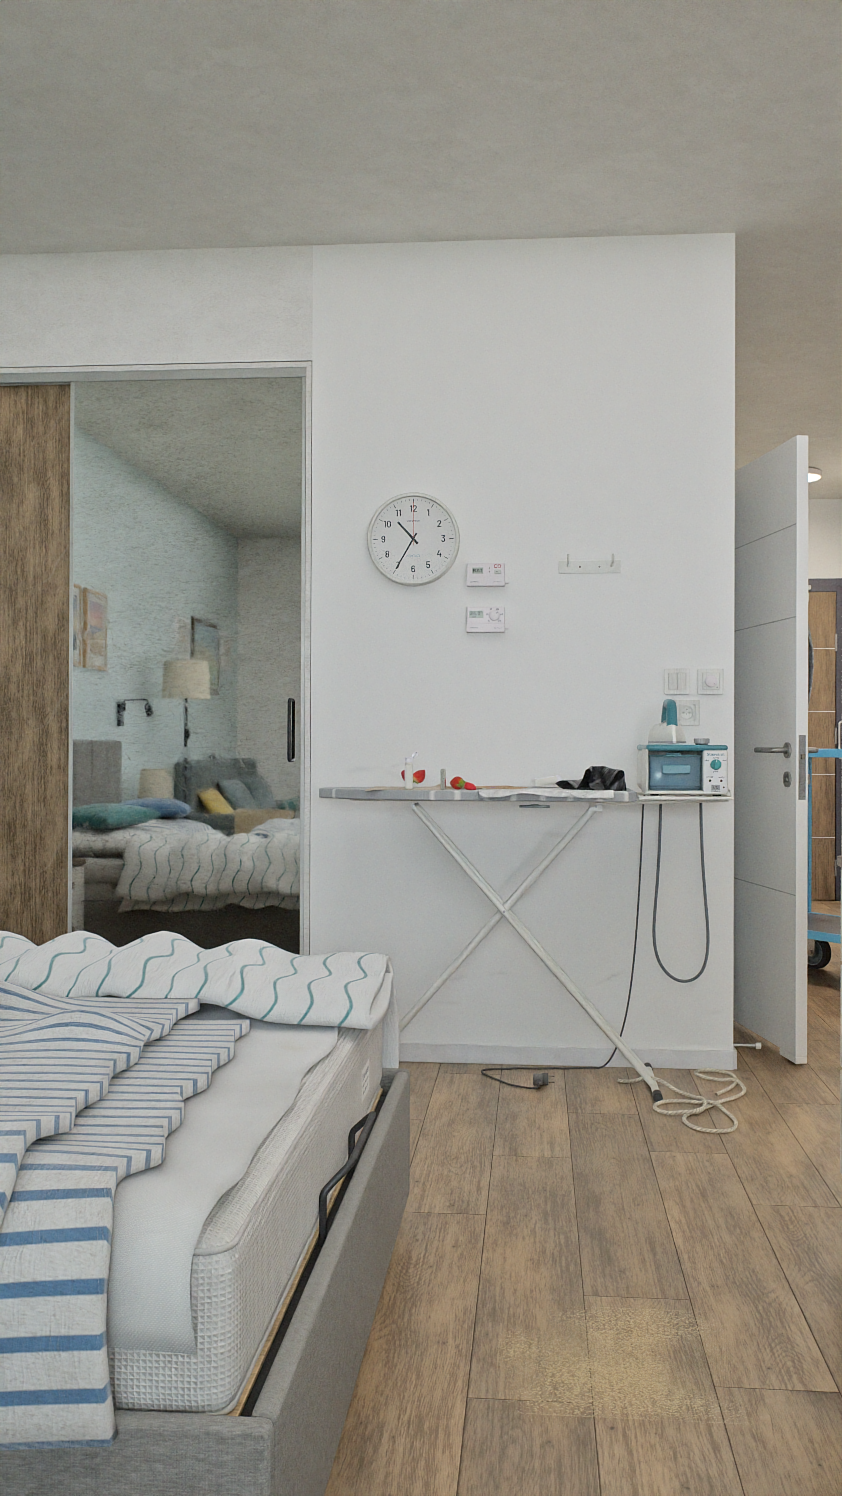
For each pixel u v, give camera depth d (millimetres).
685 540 4115
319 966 2607
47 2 2844
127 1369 1384
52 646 4335
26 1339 1324
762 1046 4403
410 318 4194
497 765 4162
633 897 4123
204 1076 1933
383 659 4196
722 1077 3991
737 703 4644
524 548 4159
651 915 4118
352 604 4206
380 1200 2258
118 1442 1336
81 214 3985
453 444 4180
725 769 3702
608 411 4138
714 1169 3126
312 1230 1906
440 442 4184
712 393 4110
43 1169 1452
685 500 4116
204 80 3176
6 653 4349
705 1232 2722
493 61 3083
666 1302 2380
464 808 4171
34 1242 1362
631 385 4132
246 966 2497
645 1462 1849
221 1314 1385
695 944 4105
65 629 4332
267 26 2936
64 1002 2252
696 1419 1967
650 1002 4117
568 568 4143
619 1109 3637
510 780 4159
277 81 3179
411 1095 3774
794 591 4146
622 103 3282
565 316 4151
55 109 3324
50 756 4334
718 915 4100
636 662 4126
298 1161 1759
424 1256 2589
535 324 4160
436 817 4178
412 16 2893
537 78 3160
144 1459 1333
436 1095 3775
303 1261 1835
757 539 4460
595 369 4142
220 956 2581
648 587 4124
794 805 4138
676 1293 2419
